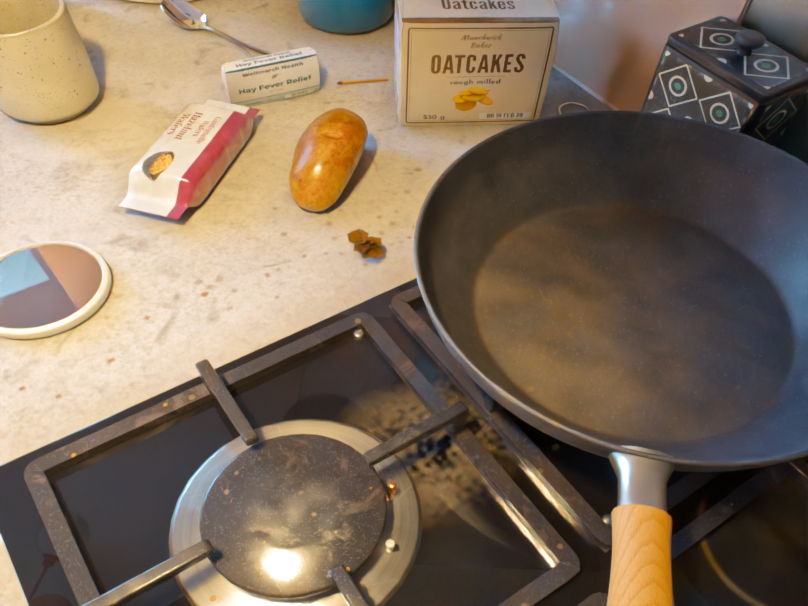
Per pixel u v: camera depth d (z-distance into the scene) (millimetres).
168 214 555
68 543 392
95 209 575
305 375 479
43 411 460
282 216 582
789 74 501
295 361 486
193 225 570
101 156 615
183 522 409
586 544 417
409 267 555
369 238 542
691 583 406
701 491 442
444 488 434
